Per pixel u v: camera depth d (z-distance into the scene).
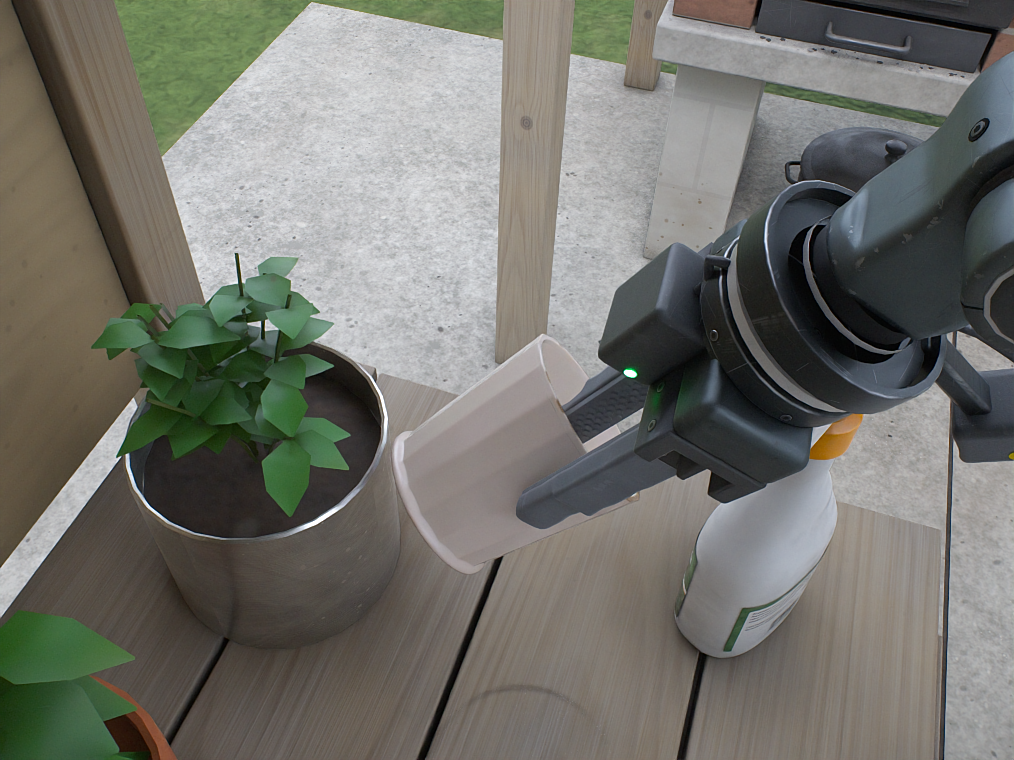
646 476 0.332
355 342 1.829
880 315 0.252
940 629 1.463
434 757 0.480
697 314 0.286
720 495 0.305
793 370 0.255
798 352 0.251
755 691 0.507
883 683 0.511
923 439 1.706
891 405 0.262
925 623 0.535
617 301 0.314
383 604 0.535
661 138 2.292
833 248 0.250
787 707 0.501
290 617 0.488
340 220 2.065
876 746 0.489
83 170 0.519
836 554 0.563
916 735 0.493
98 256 0.554
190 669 0.507
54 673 0.301
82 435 0.584
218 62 2.468
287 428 0.406
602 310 1.902
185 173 2.161
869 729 0.495
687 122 1.738
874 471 1.657
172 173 2.160
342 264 1.973
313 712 0.494
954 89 1.474
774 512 0.436
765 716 0.498
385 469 0.477
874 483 1.640
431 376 1.777
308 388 0.520
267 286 0.427
